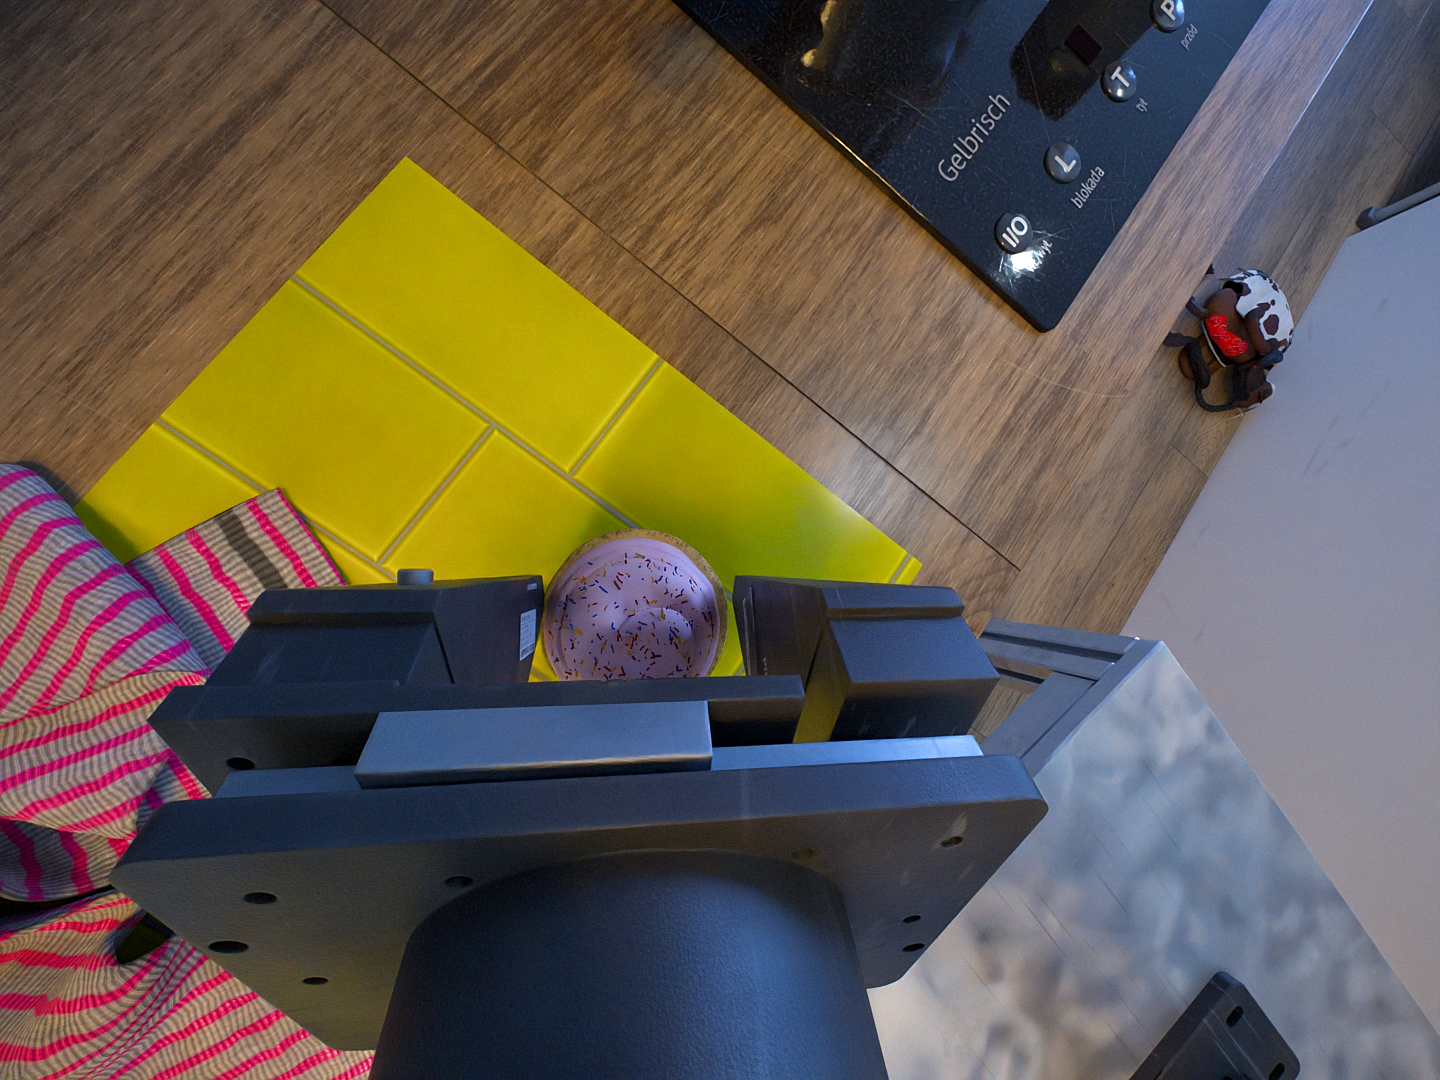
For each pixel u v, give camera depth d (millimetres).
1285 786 877
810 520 232
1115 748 325
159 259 190
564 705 71
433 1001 57
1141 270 271
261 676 74
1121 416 1349
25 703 162
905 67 244
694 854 64
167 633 172
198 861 54
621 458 217
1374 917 716
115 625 166
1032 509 254
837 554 234
